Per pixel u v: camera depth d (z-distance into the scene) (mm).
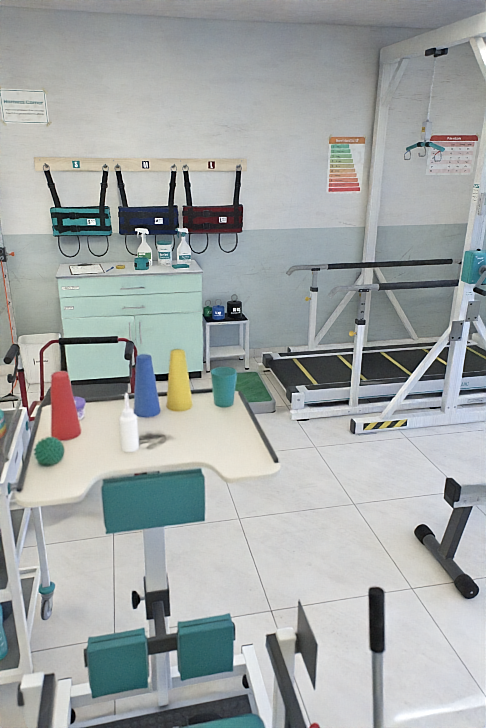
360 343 3710
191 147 4247
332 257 4781
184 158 4248
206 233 4410
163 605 1713
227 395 1654
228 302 4571
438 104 4528
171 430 1536
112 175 4199
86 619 2229
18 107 3927
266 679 1987
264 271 4697
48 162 4065
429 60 4398
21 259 4268
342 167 4535
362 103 4401
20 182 4089
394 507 2917
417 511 2888
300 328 4945
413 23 4146
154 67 4017
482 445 3525
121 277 4040
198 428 1547
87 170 4136
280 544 2641
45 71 3890
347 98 4364
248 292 4731
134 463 1377
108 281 4031
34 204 4157
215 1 3504
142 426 1557
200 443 1470
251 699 1806
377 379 4051
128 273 4034
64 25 3825
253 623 2212
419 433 3662
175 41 3990
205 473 3201
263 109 4263
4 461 1626
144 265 4126
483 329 3578
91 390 2923
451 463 3323
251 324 4836
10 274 4288
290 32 4125
